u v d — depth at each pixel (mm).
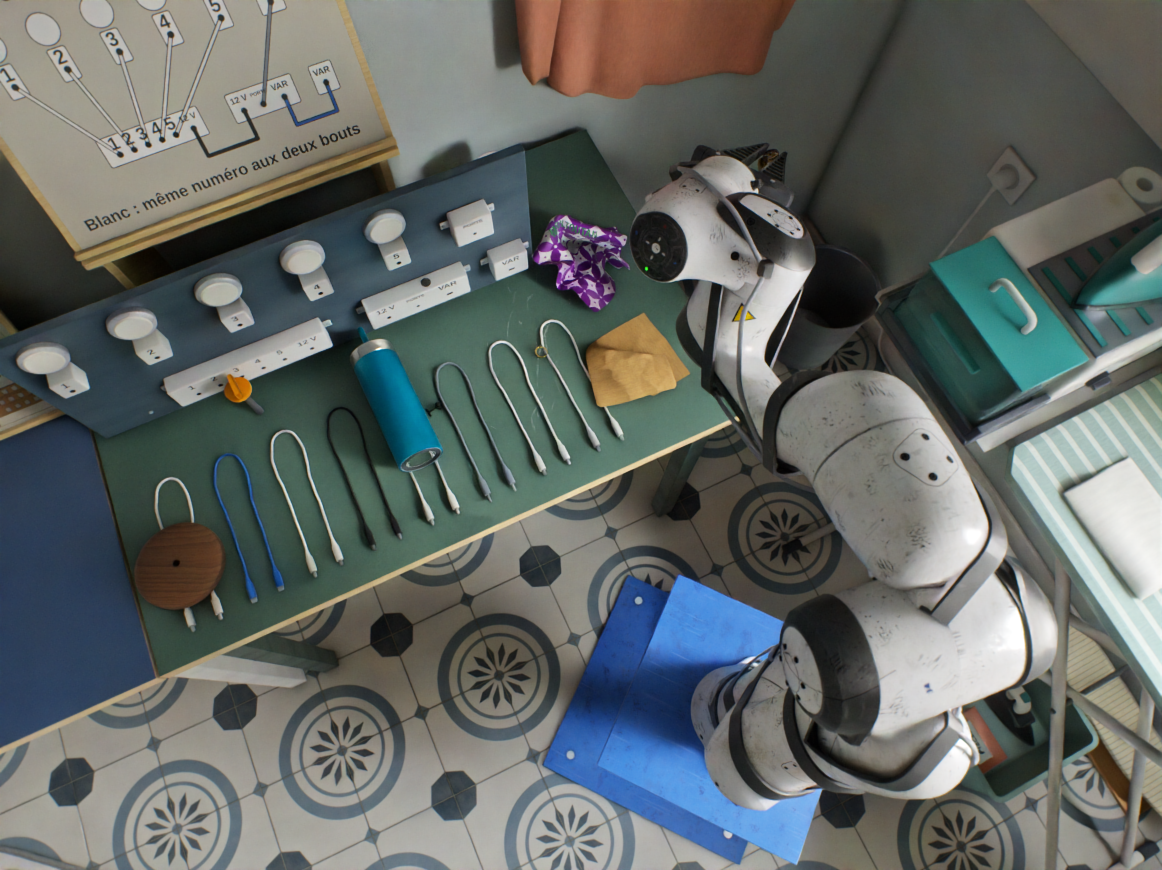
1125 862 1632
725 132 1653
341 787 1707
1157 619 966
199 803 1692
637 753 1174
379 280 1141
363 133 991
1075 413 1552
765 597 1866
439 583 1870
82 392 1060
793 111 1696
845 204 1988
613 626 1826
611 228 1325
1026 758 1708
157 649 1076
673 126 1554
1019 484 1031
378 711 1765
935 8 1457
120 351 1021
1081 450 1046
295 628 1828
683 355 1246
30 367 951
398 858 1659
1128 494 1018
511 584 1871
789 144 1812
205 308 1023
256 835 1671
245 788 1704
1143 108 1151
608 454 1185
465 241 1101
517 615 1845
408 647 1816
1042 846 1677
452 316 1267
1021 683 572
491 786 1712
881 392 580
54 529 1134
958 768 592
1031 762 1673
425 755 1733
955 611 543
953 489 530
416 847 1667
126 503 1150
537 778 1719
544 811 1695
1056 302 968
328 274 1076
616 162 1577
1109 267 940
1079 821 1695
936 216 1694
